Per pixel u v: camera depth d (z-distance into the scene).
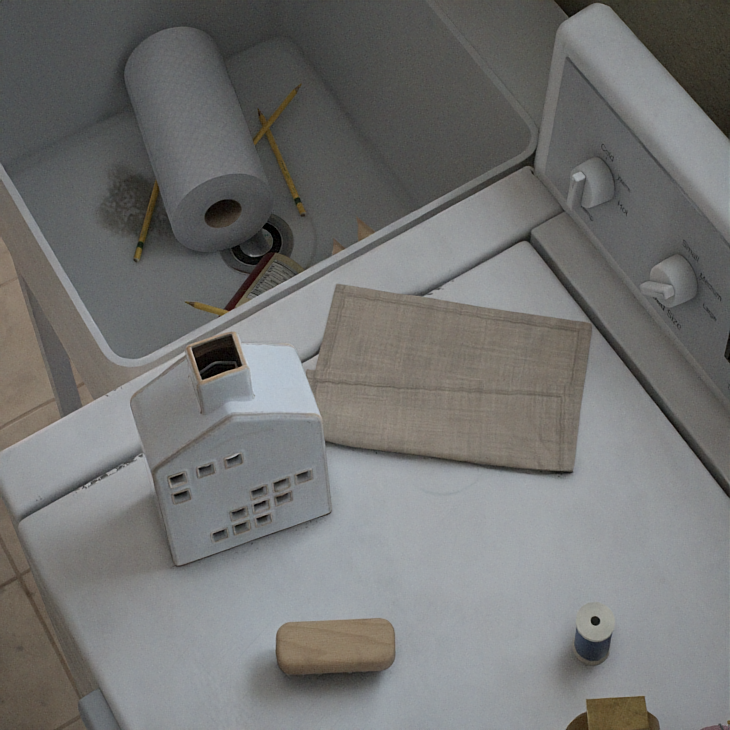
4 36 1.982
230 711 1.350
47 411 2.603
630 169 1.471
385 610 1.392
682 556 1.408
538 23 1.792
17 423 2.594
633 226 1.501
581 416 1.482
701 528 1.421
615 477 1.449
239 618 1.392
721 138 1.419
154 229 2.063
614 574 1.402
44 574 1.422
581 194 1.506
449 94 1.855
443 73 1.848
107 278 2.026
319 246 2.041
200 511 1.362
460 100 1.837
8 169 2.115
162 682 1.365
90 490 1.460
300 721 1.344
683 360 1.511
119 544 1.431
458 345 1.523
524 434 1.470
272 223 2.061
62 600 1.407
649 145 1.436
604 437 1.470
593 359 1.513
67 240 2.058
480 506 1.439
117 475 1.467
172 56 2.041
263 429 1.306
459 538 1.424
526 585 1.399
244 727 1.343
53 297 1.803
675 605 1.385
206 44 2.072
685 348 1.506
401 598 1.397
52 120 2.105
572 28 1.493
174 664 1.373
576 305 1.545
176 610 1.398
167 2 2.083
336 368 1.515
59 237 2.061
